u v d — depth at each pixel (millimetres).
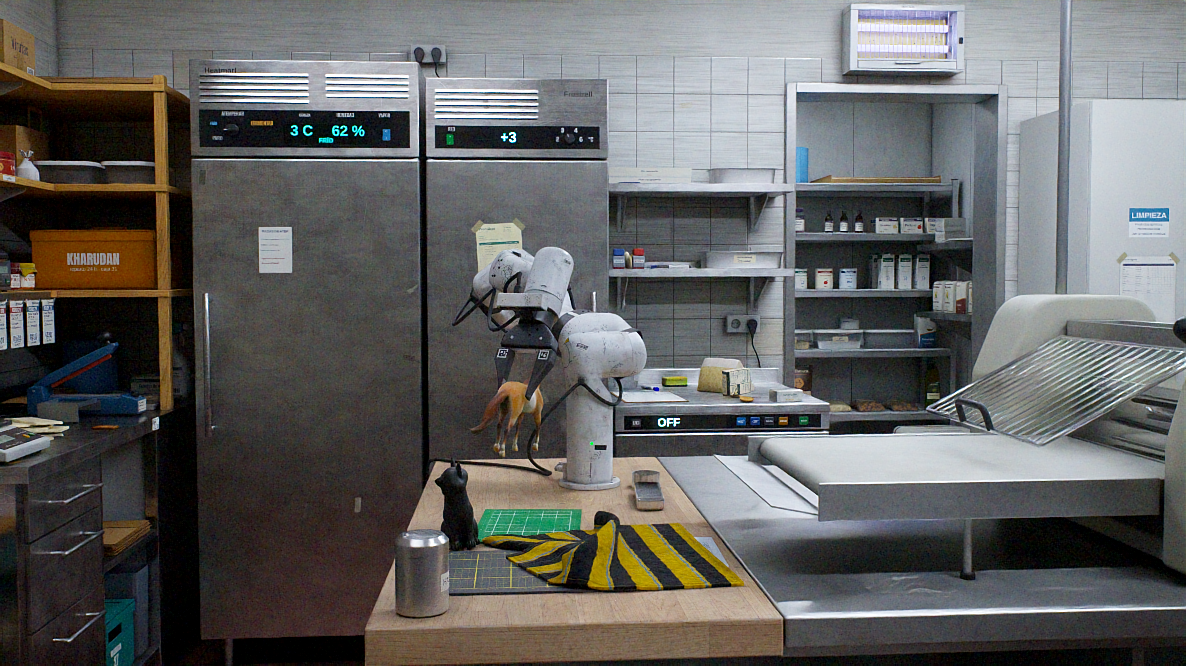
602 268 3512
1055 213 4057
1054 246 4066
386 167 3446
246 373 3445
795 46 4261
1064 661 1564
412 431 3492
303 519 3480
